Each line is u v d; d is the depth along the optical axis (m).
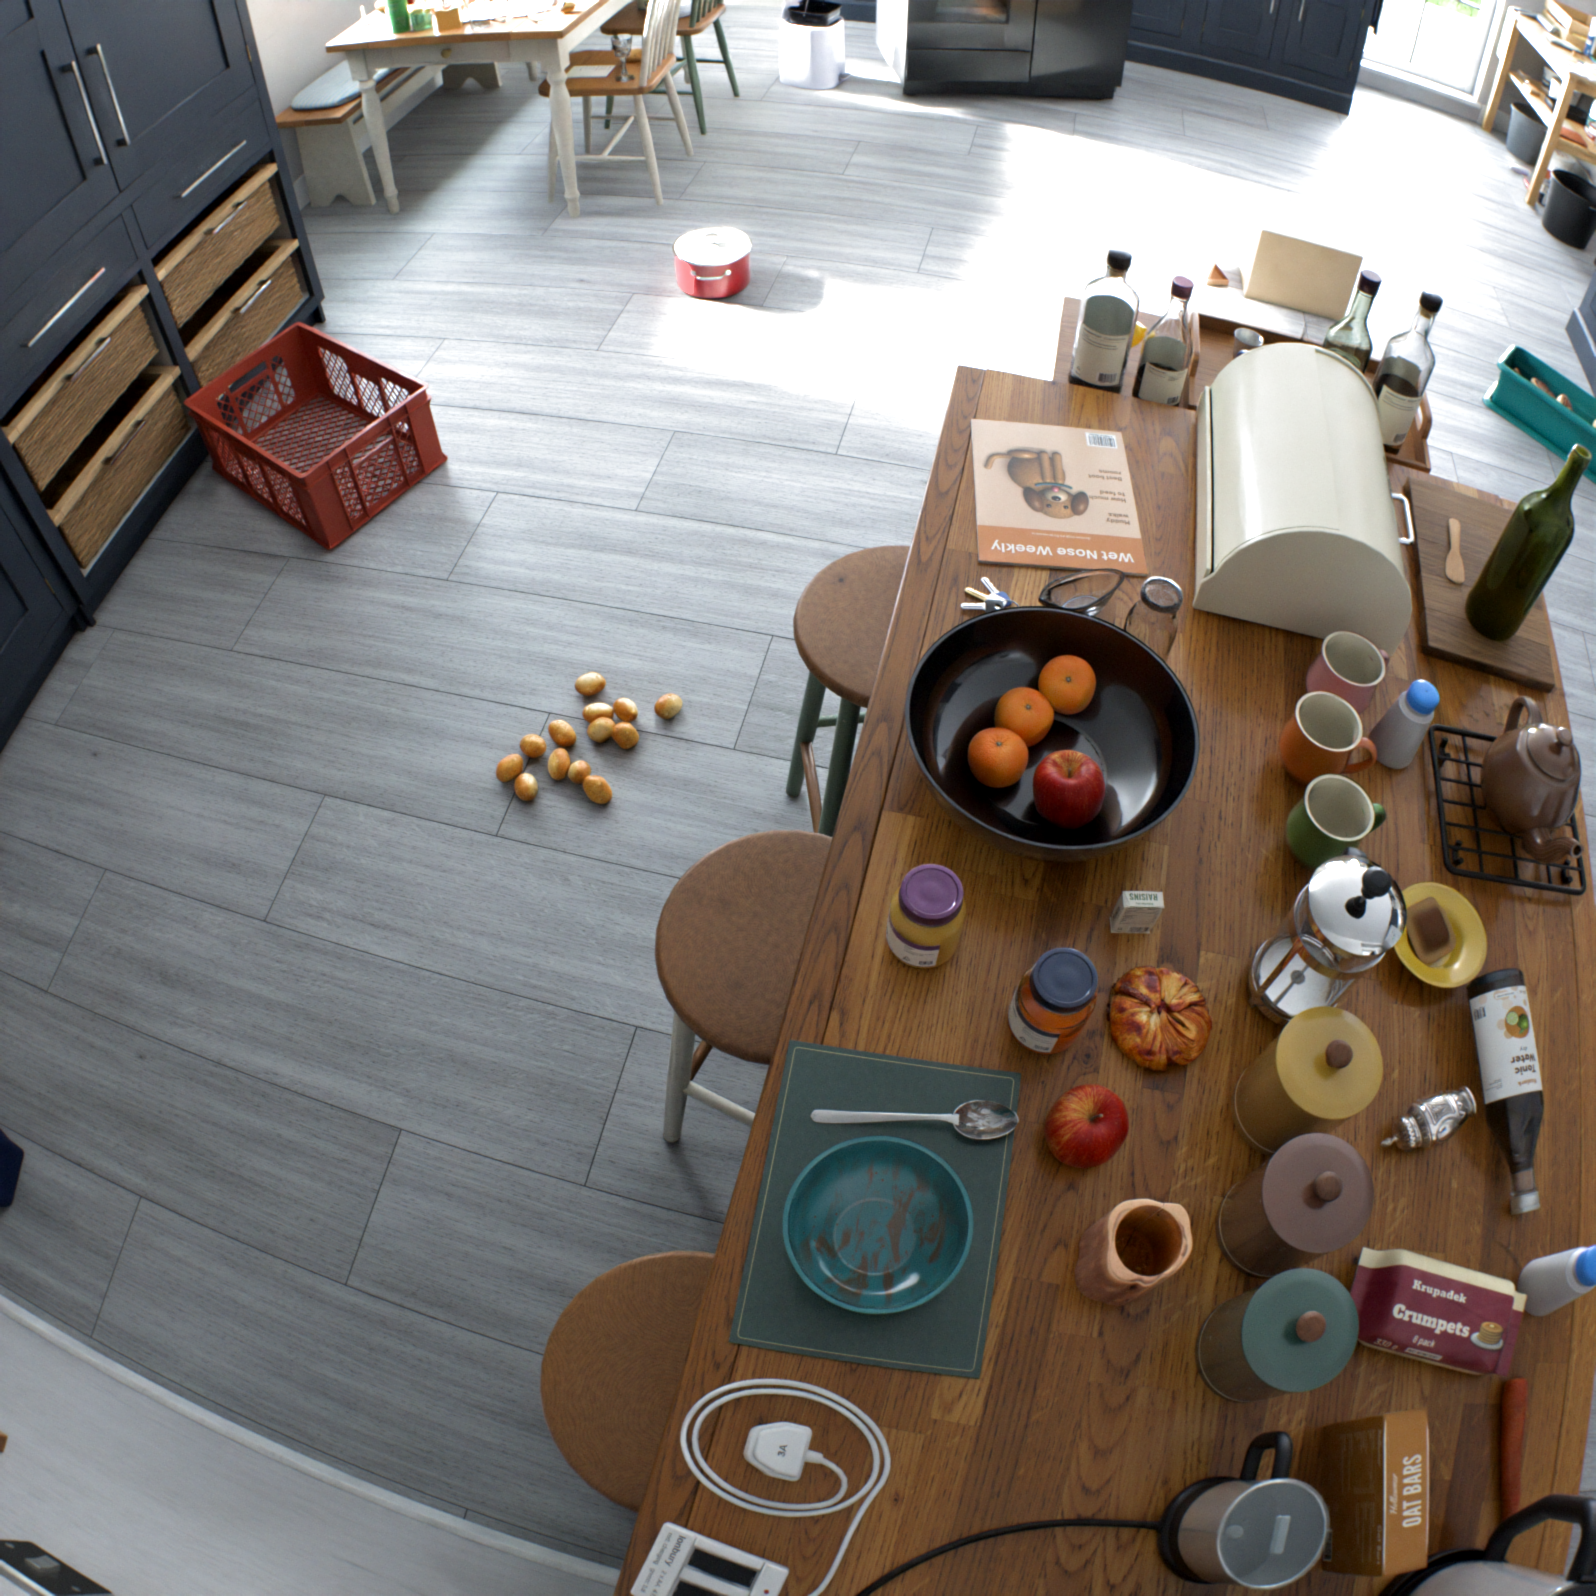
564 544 2.697
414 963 2.123
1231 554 1.278
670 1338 1.171
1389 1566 0.675
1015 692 1.235
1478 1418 0.840
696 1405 0.897
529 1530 1.565
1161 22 4.255
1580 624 2.571
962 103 4.079
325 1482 1.491
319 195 3.706
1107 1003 1.090
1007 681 1.280
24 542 2.284
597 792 2.277
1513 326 3.352
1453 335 3.278
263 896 2.199
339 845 2.263
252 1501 1.110
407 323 3.249
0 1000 2.058
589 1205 1.877
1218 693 1.301
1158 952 1.127
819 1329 0.934
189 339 3.055
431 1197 1.879
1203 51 4.313
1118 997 1.078
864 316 3.190
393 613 2.595
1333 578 1.254
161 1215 1.835
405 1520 1.429
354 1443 1.631
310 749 2.392
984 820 1.187
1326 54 4.106
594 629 2.552
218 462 2.836
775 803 2.304
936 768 1.213
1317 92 4.267
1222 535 1.316
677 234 3.472
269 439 2.968
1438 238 3.672
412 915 2.177
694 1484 0.861
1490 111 4.345
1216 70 4.358
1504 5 3.883
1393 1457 0.729
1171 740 1.202
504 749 2.383
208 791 2.338
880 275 3.315
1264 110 4.237
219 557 2.725
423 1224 1.852
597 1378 1.144
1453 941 1.106
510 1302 1.782
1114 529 1.438
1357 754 1.253
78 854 2.253
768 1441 0.843
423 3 3.110
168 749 2.401
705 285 3.199
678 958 1.419
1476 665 1.314
